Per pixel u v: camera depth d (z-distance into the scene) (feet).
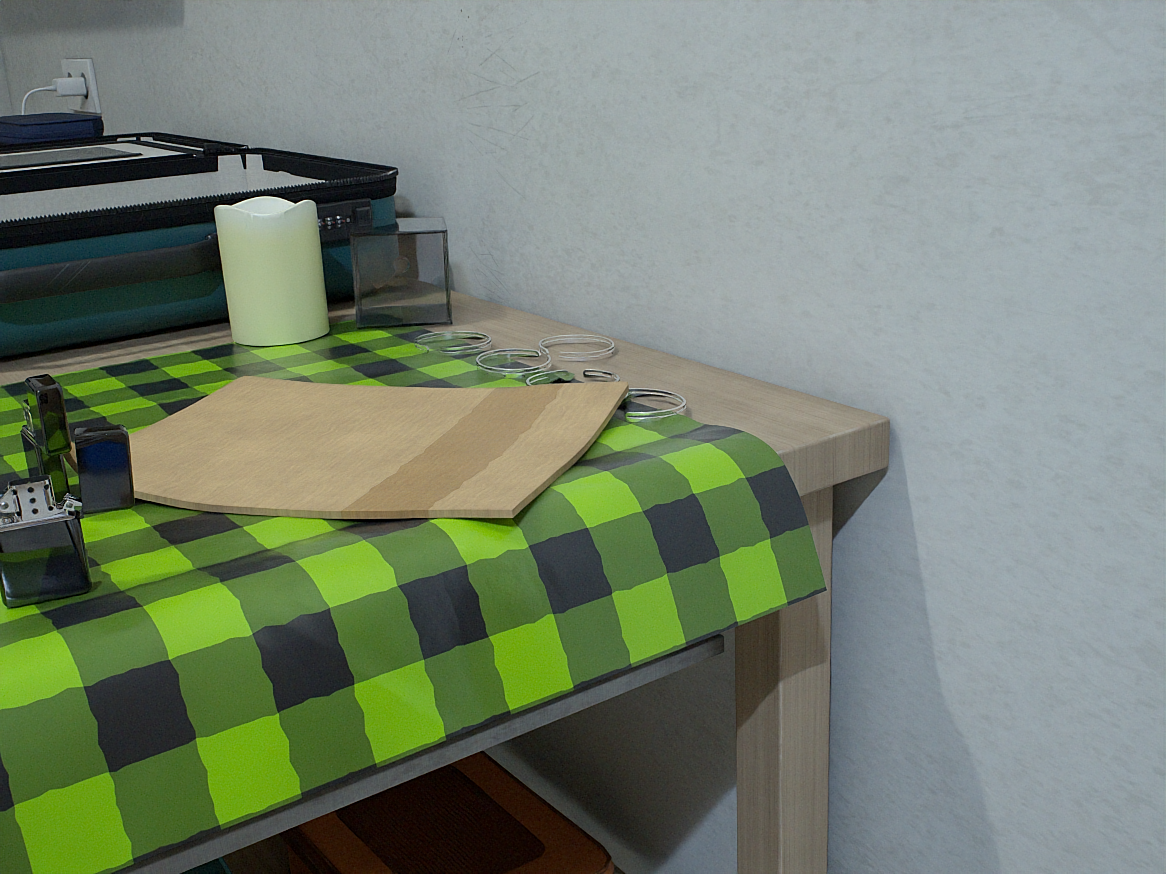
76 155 4.945
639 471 2.192
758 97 2.603
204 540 2.027
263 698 1.738
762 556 2.216
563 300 3.365
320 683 1.781
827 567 2.620
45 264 3.160
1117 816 2.263
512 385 2.781
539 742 4.044
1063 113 2.045
